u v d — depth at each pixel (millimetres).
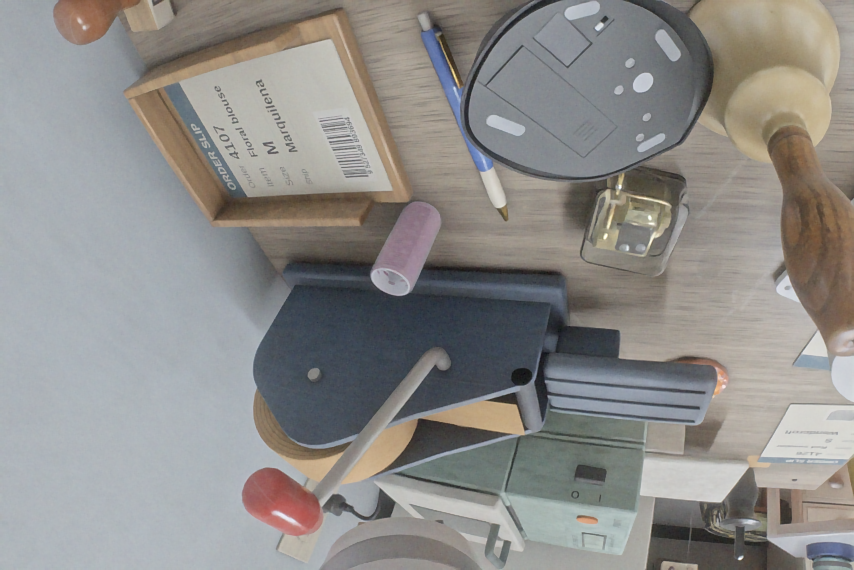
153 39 276
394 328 355
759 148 164
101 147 292
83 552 273
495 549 591
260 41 228
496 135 180
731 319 318
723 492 435
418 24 228
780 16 155
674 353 367
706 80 176
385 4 224
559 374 302
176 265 365
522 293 336
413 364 328
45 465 255
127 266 321
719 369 355
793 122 141
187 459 374
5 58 221
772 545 2123
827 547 1357
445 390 307
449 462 427
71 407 276
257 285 457
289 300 407
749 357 342
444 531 208
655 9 150
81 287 286
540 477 395
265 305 468
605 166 202
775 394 368
